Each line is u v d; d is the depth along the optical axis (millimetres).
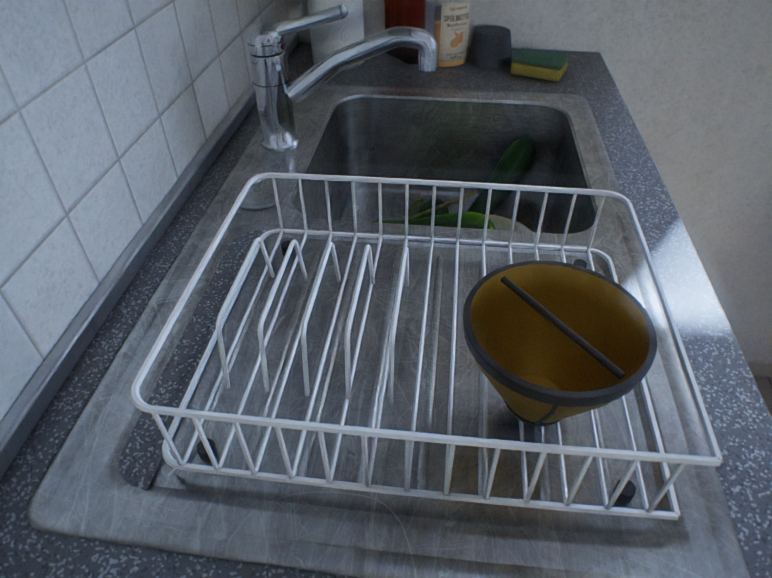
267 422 341
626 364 385
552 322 378
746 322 1471
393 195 992
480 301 411
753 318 1458
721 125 1118
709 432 329
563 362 440
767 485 391
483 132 915
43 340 464
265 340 488
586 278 416
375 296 554
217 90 779
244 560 360
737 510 378
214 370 486
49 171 456
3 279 415
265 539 368
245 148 778
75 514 380
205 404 459
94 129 512
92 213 520
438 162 959
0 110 397
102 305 519
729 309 1447
